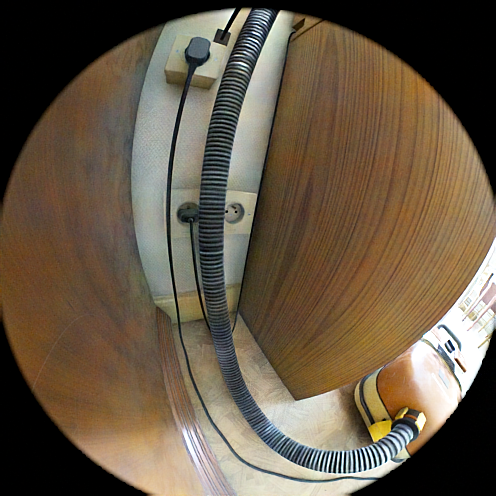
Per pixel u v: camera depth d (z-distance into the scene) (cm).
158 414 8.0
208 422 15.7
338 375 13.6
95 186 6.2
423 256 6.0
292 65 9.0
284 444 10.2
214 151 14.0
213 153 14.1
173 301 32.0
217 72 8.3
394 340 7.9
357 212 11.5
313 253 17.9
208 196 16.9
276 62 10.0
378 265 10.2
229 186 25.1
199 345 32.1
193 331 35.4
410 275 7.2
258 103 16.3
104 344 6.0
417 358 10.9
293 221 20.3
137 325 14.3
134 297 15.9
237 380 21.3
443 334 29.6
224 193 17.9
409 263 7.2
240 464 8.4
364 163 9.1
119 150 8.6
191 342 32.3
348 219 12.6
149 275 26.5
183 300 33.3
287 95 13.4
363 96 5.2
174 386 16.8
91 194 5.9
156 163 16.5
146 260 24.5
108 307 8.3
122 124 7.0
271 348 29.4
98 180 6.5
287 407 20.2
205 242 19.4
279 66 10.9
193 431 10.9
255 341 36.4
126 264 14.6
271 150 21.2
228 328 23.3
